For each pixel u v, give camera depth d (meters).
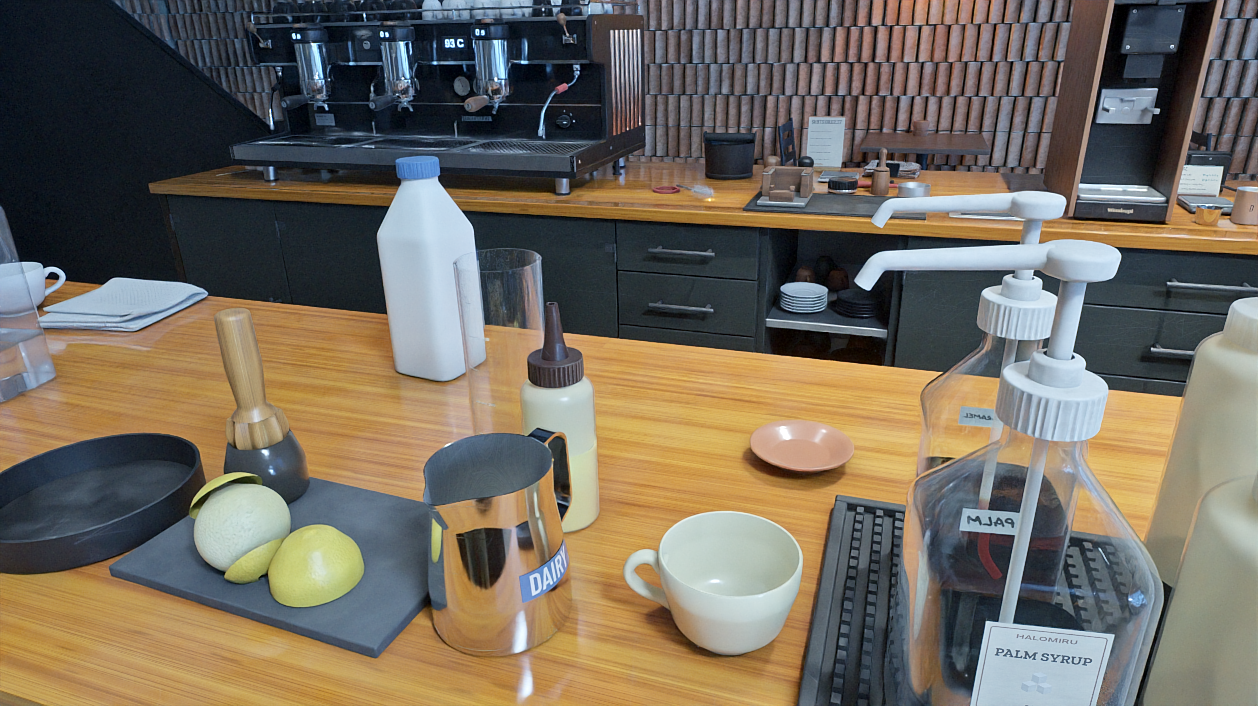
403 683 0.475
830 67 4.545
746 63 4.718
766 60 4.674
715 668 0.481
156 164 3.455
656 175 2.417
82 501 0.662
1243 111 4.027
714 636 0.467
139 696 0.470
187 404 0.842
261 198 2.349
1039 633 0.337
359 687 0.473
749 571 0.529
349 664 0.491
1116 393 0.821
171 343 1.010
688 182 2.299
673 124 4.959
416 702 0.462
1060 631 0.335
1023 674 0.346
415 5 2.304
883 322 2.000
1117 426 0.755
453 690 0.470
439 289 0.840
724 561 0.533
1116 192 1.817
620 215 2.005
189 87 3.249
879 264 0.337
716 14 4.641
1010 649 0.343
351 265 2.358
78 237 3.774
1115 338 1.758
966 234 1.759
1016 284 0.455
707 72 4.791
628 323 2.133
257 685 0.476
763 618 0.458
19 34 3.434
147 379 0.905
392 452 0.737
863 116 4.591
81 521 0.635
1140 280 1.700
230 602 0.533
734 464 0.704
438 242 0.825
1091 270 0.312
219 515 0.535
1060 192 1.878
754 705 0.455
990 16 4.202
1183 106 1.675
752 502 0.647
